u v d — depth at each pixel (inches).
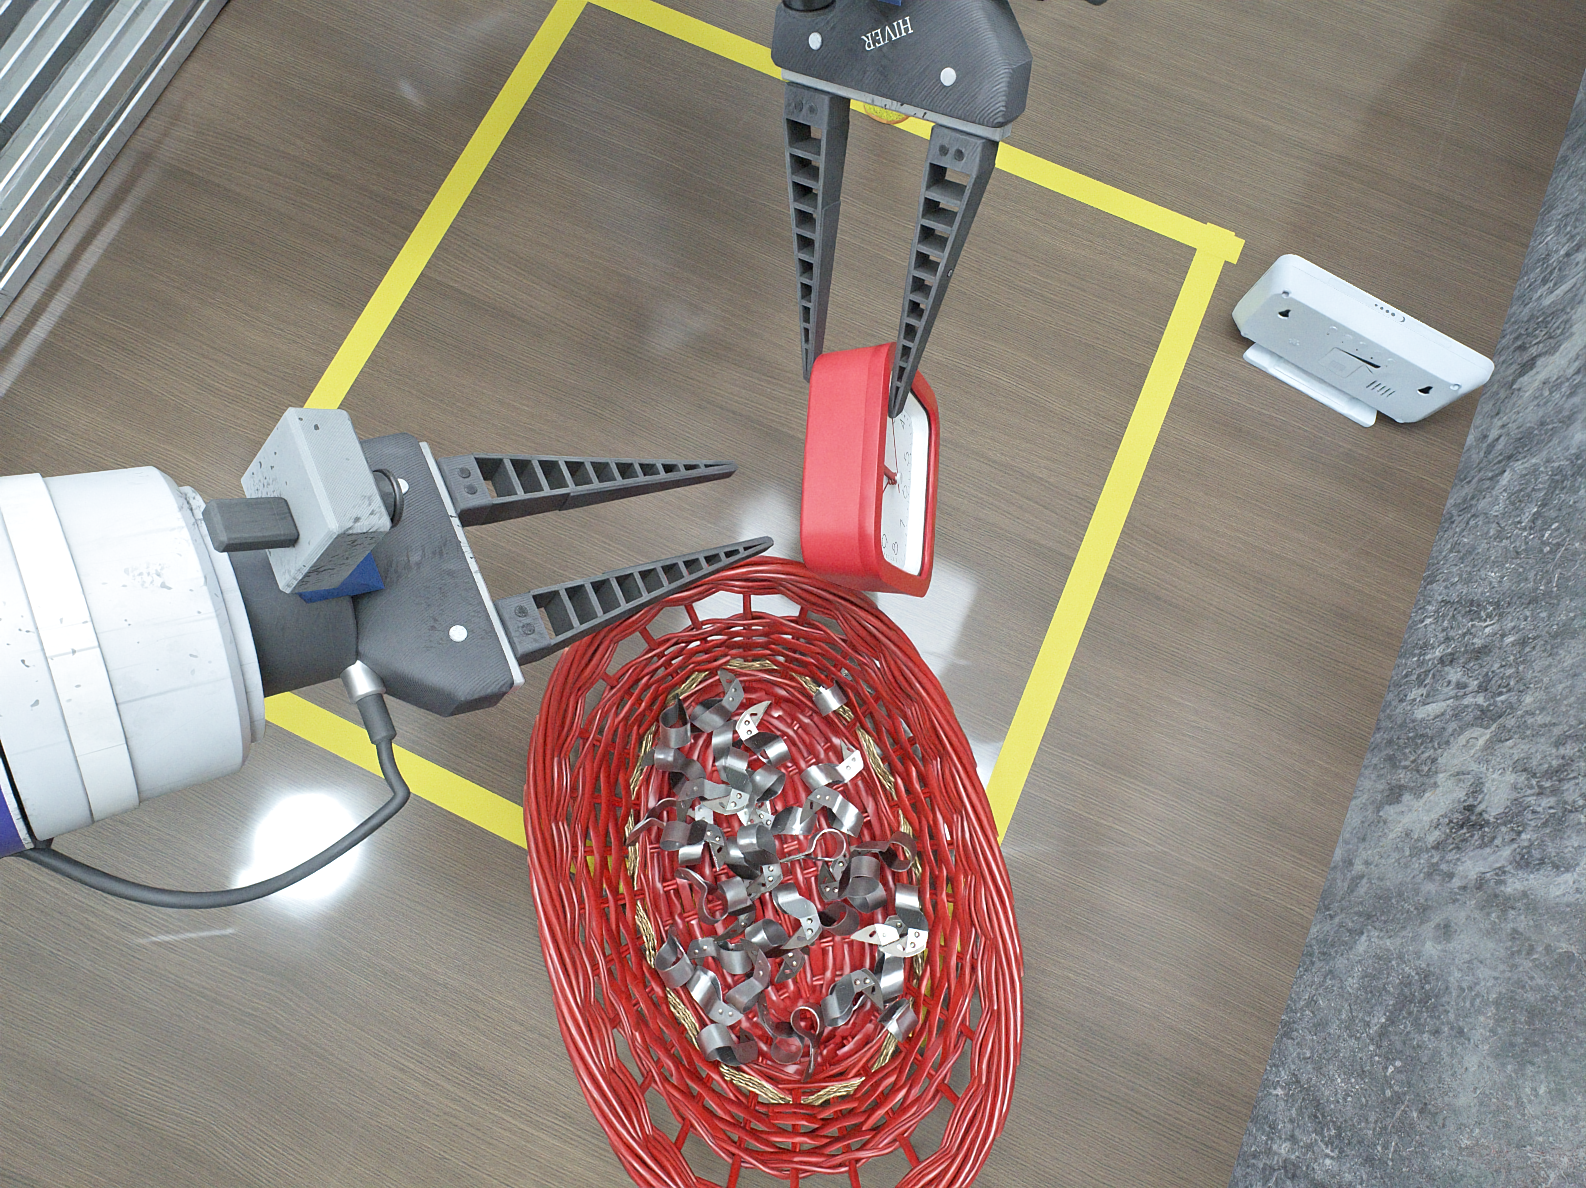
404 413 28.54
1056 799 26.27
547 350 29.06
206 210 29.97
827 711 24.30
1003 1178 24.17
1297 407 28.96
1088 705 26.86
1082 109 31.20
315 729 26.43
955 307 29.55
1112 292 29.74
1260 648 27.29
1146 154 30.85
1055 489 28.27
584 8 31.82
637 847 24.71
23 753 8.33
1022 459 28.47
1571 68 31.79
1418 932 21.52
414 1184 23.97
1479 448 27.89
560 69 31.28
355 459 9.06
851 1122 21.80
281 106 30.84
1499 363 28.89
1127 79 31.48
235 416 28.45
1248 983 25.28
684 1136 20.61
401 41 31.44
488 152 30.55
